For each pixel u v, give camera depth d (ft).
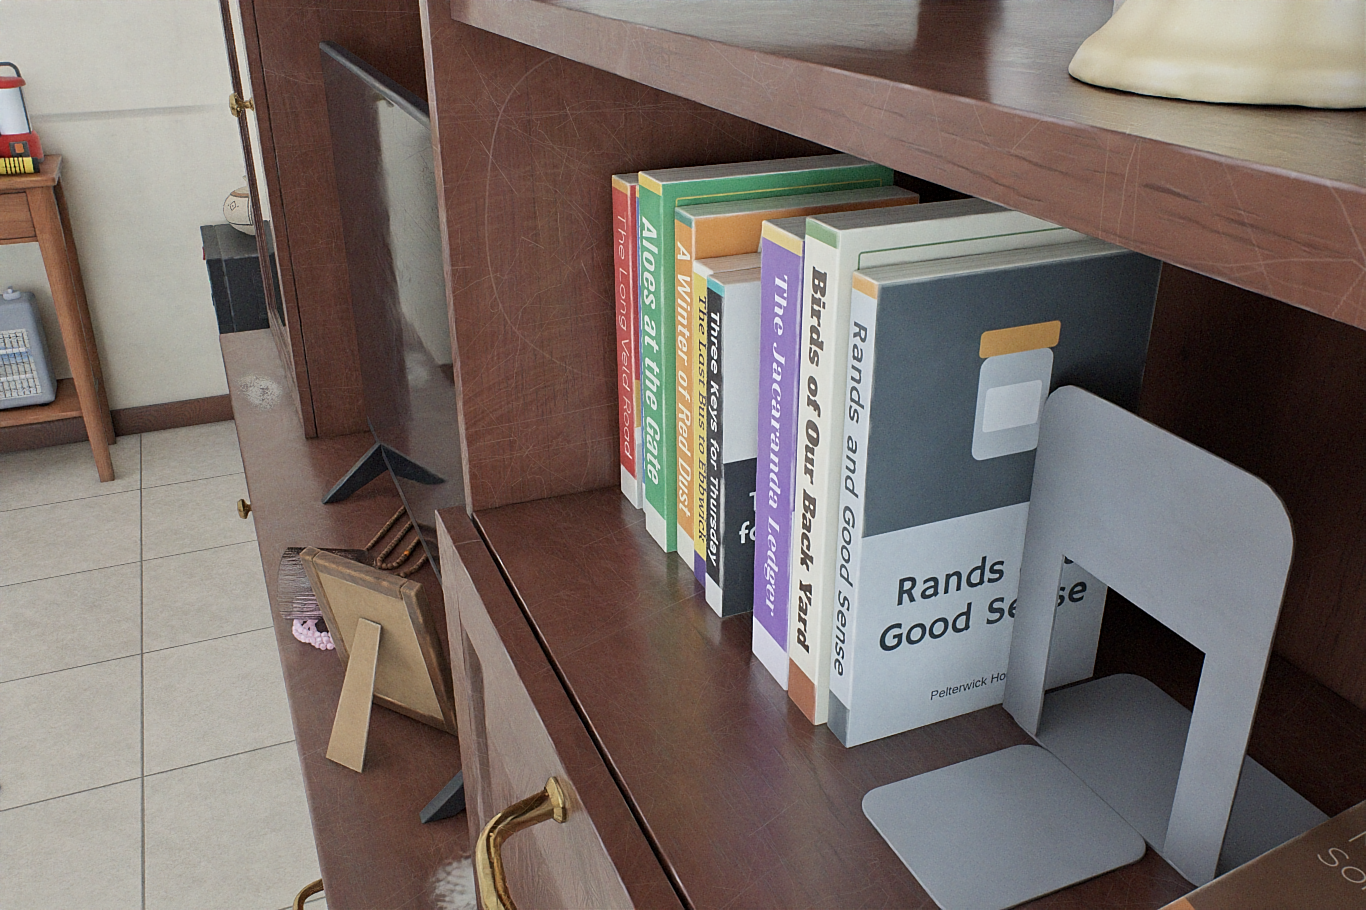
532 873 2.072
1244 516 1.283
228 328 9.409
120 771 6.647
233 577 8.576
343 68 4.593
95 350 10.340
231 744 6.858
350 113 4.624
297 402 6.387
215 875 5.927
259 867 5.975
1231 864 1.482
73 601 8.287
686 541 2.156
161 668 7.549
